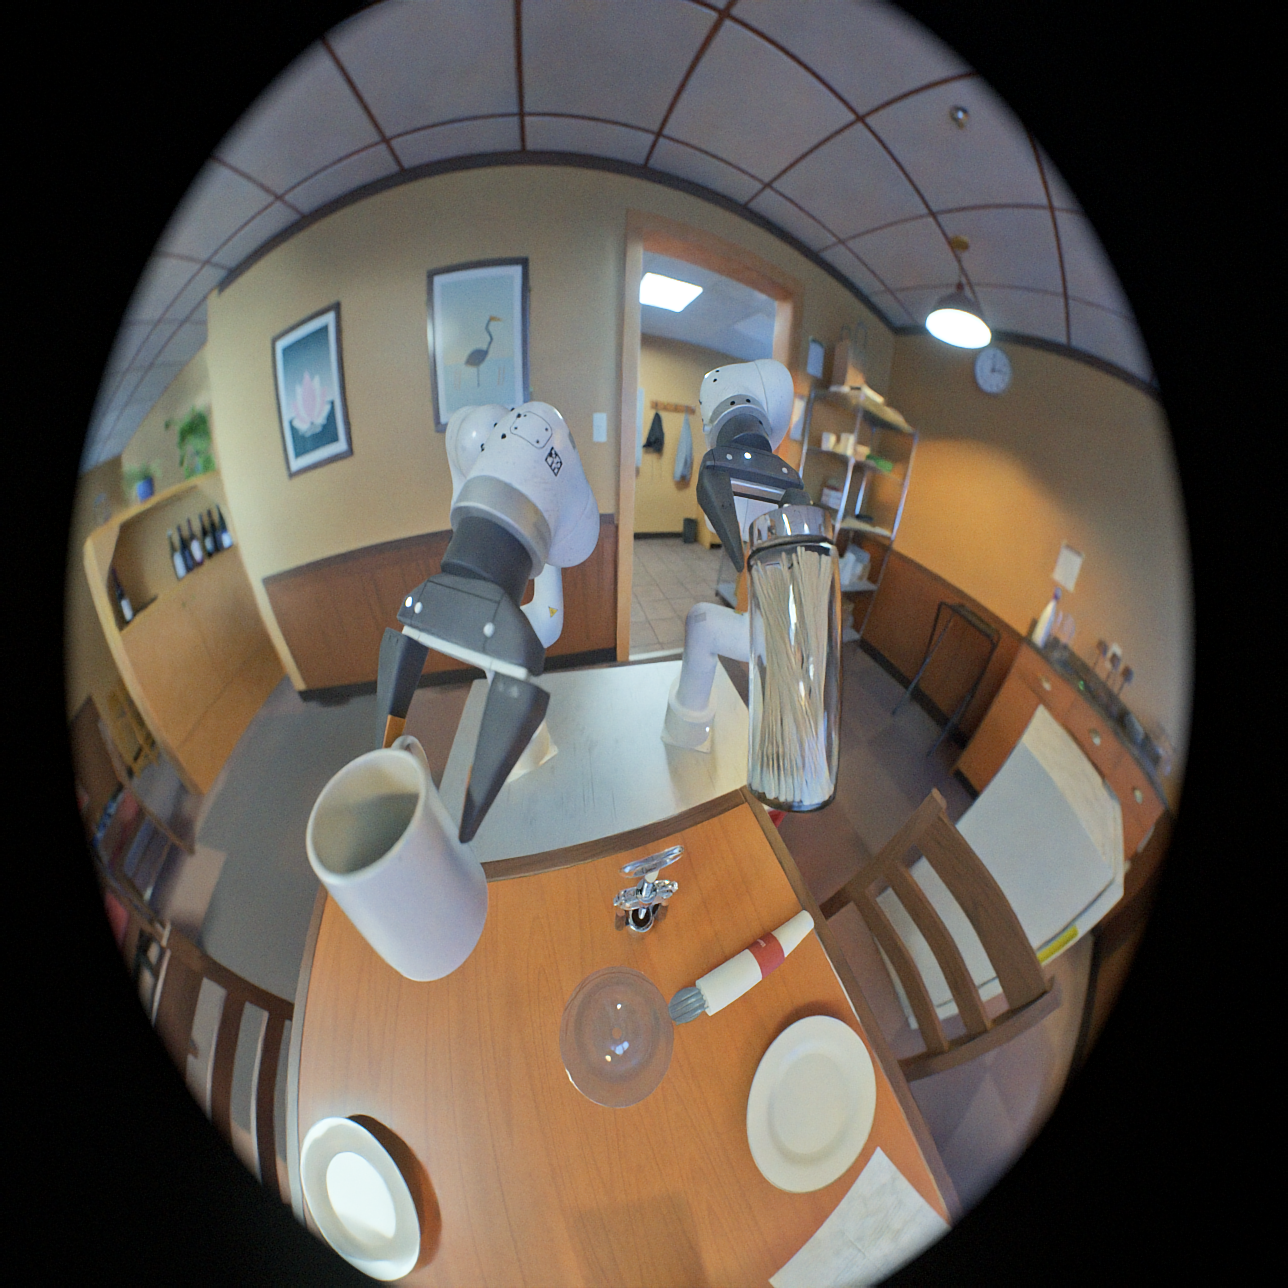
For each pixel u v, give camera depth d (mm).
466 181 553
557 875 325
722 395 264
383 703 147
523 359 1028
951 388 1006
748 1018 201
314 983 134
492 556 155
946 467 1211
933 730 1423
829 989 204
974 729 1158
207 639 695
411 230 583
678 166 673
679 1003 213
